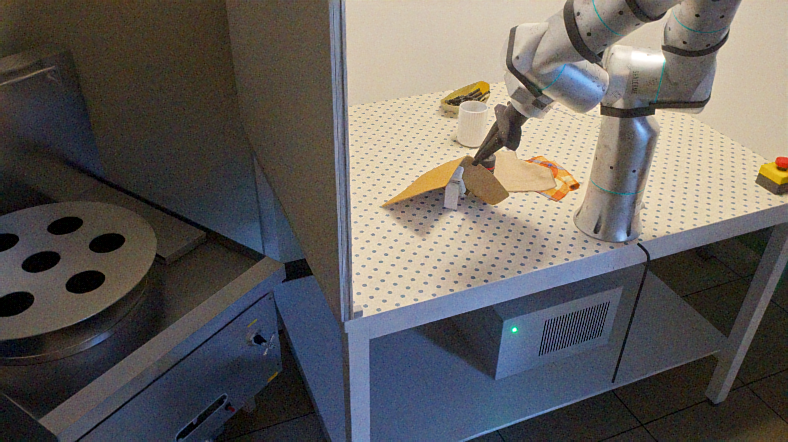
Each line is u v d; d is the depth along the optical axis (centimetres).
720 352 210.2
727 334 247.2
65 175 191.0
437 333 211.4
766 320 253.9
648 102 135.3
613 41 115.4
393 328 137.4
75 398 133.8
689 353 206.3
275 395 219.7
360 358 138.4
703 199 168.4
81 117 189.1
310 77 112.0
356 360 138.2
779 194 171.1
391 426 181.7
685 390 224.7
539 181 172.5
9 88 169.4
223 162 229.0
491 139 152.8
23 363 144.5
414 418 184.0
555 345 198.1
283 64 129.0
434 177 153.0
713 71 128.5
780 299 264.0
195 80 210.0
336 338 208.8
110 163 213.6
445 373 197.7
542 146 190.1
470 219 159.2
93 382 137.3
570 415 215.2
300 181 137.0
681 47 121.4
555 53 120.7
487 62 221.2
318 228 130.6
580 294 191.8
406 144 189.5
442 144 189.9
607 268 155.0
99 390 135.6
